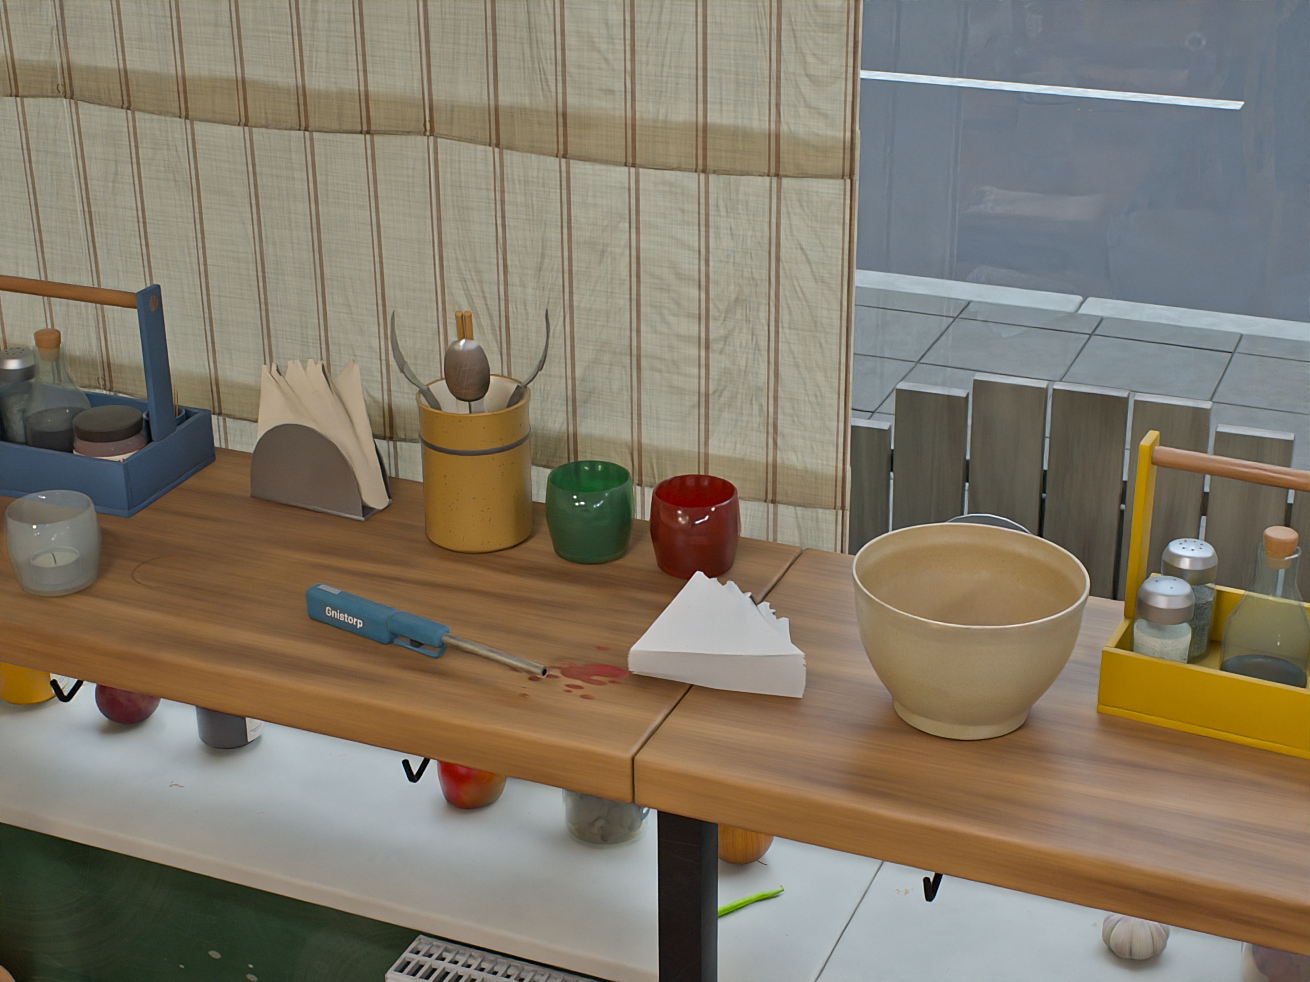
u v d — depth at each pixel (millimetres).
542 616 1607
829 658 1542
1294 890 1269
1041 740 1433
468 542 1699
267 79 1811
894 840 1359
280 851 2036
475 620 1602
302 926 2142
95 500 1785
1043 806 1357
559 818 2085
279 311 1908
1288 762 1403
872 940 1896
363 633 1572
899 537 1492
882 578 1489
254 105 1827
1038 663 1383
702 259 1718
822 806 1372
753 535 1805
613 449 1822
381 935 2102
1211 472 1426
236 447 1995
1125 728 1446
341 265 1862
